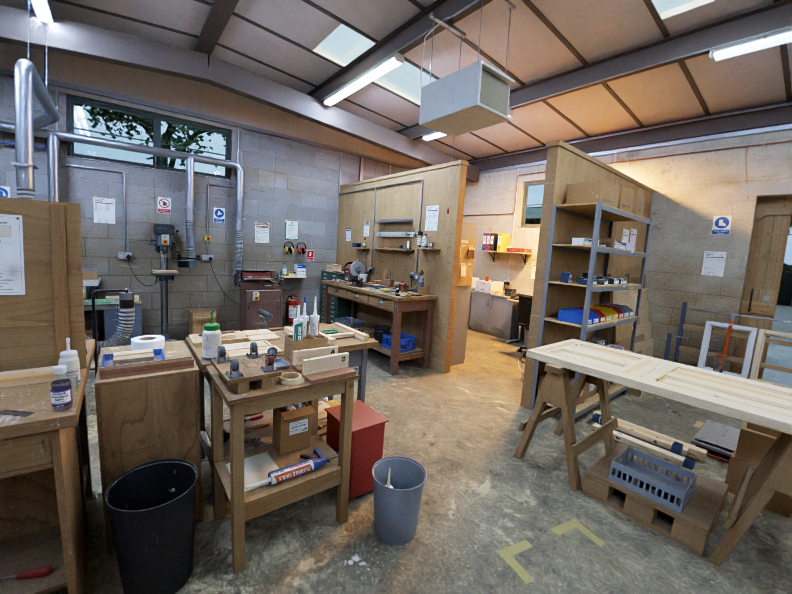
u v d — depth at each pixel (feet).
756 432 6.708
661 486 5.931
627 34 9.892
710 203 13.522
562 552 5.415
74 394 3.817
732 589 4.776
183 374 5.177
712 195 13.463
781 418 4.694
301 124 17.747
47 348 4.359
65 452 3.682
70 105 12.494
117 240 13.772
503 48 11.367
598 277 11.398
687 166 14.069
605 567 5.152
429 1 9.718
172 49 11.759
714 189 13.406
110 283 13.809
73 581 3.628
